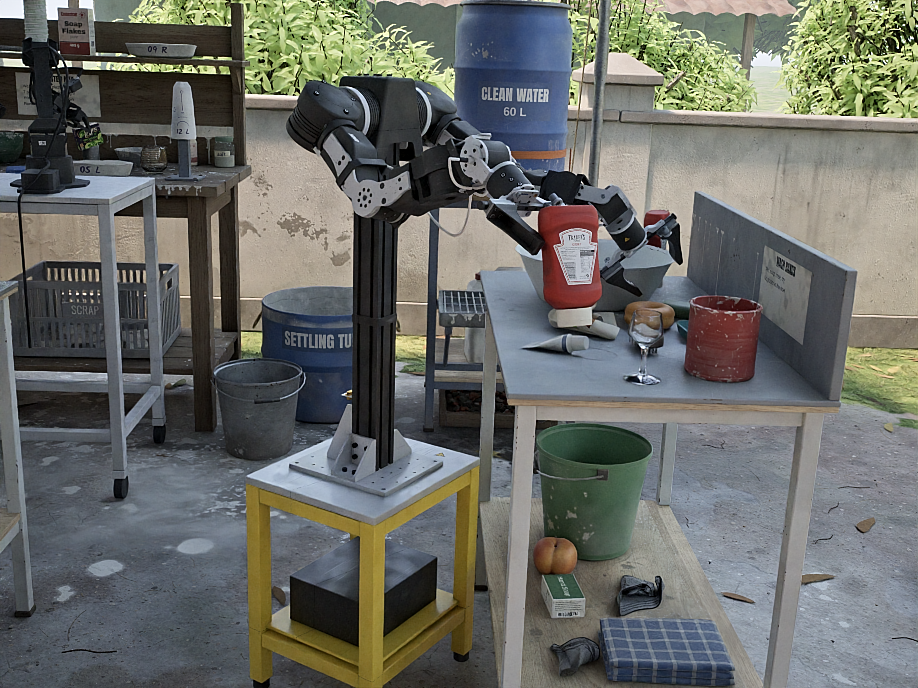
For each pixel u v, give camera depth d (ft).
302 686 7.101
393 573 6.991
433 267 11.433
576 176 6.126
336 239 15.526
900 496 10.636
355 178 5.489
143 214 10.572
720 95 21.738
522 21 10.796
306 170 15.241
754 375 5.481
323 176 15.271
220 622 7.853
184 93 10.954
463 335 15.954
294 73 18.855
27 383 11.022
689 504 10.258
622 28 22.360
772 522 9.923
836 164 15.448
